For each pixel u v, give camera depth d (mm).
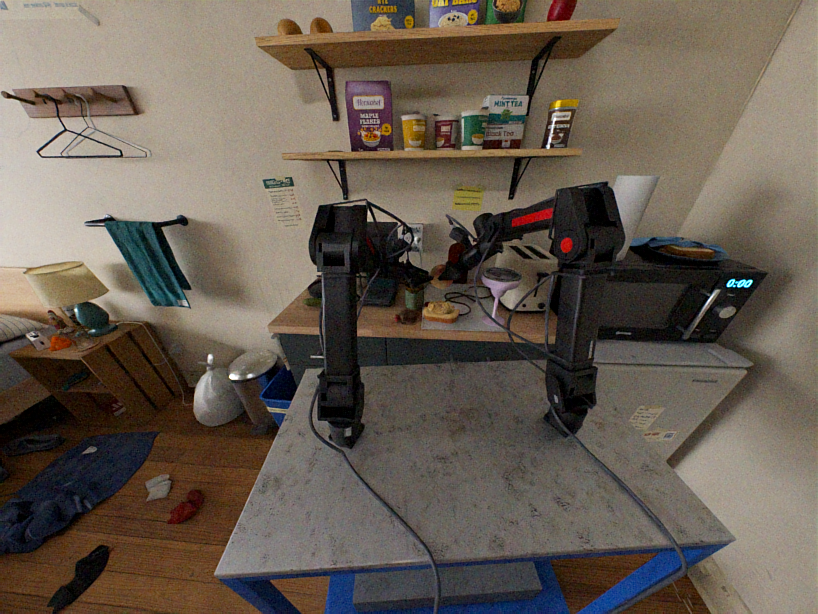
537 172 1007
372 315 908
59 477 1282
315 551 357
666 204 1029
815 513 677
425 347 871
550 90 879
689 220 1033
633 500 407
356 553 355
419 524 383
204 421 1474
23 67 963
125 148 1080
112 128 1045
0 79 989
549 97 889
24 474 1305
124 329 1465
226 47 888
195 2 837
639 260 773
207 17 853
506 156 817
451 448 485
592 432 512
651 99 871
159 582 959
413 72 883
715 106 867
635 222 716
